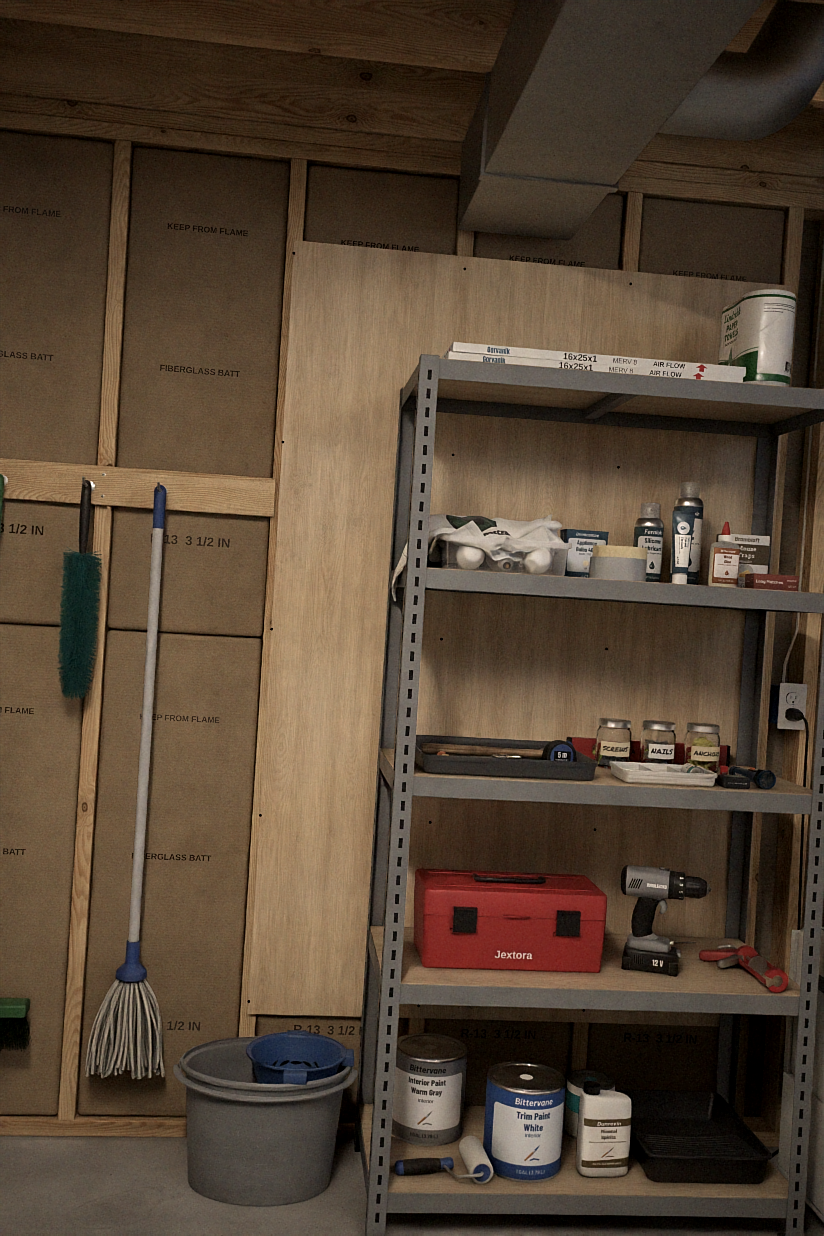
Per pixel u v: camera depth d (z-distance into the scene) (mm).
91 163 2795
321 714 2862
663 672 2947
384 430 2862
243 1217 2520
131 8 2388
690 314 2933
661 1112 2894
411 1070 2682
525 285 2889
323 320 2841
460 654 2893
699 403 2719
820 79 2257
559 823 2928
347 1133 2904
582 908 2590
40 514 2801
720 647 2960
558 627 2917
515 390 2694
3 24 2754
